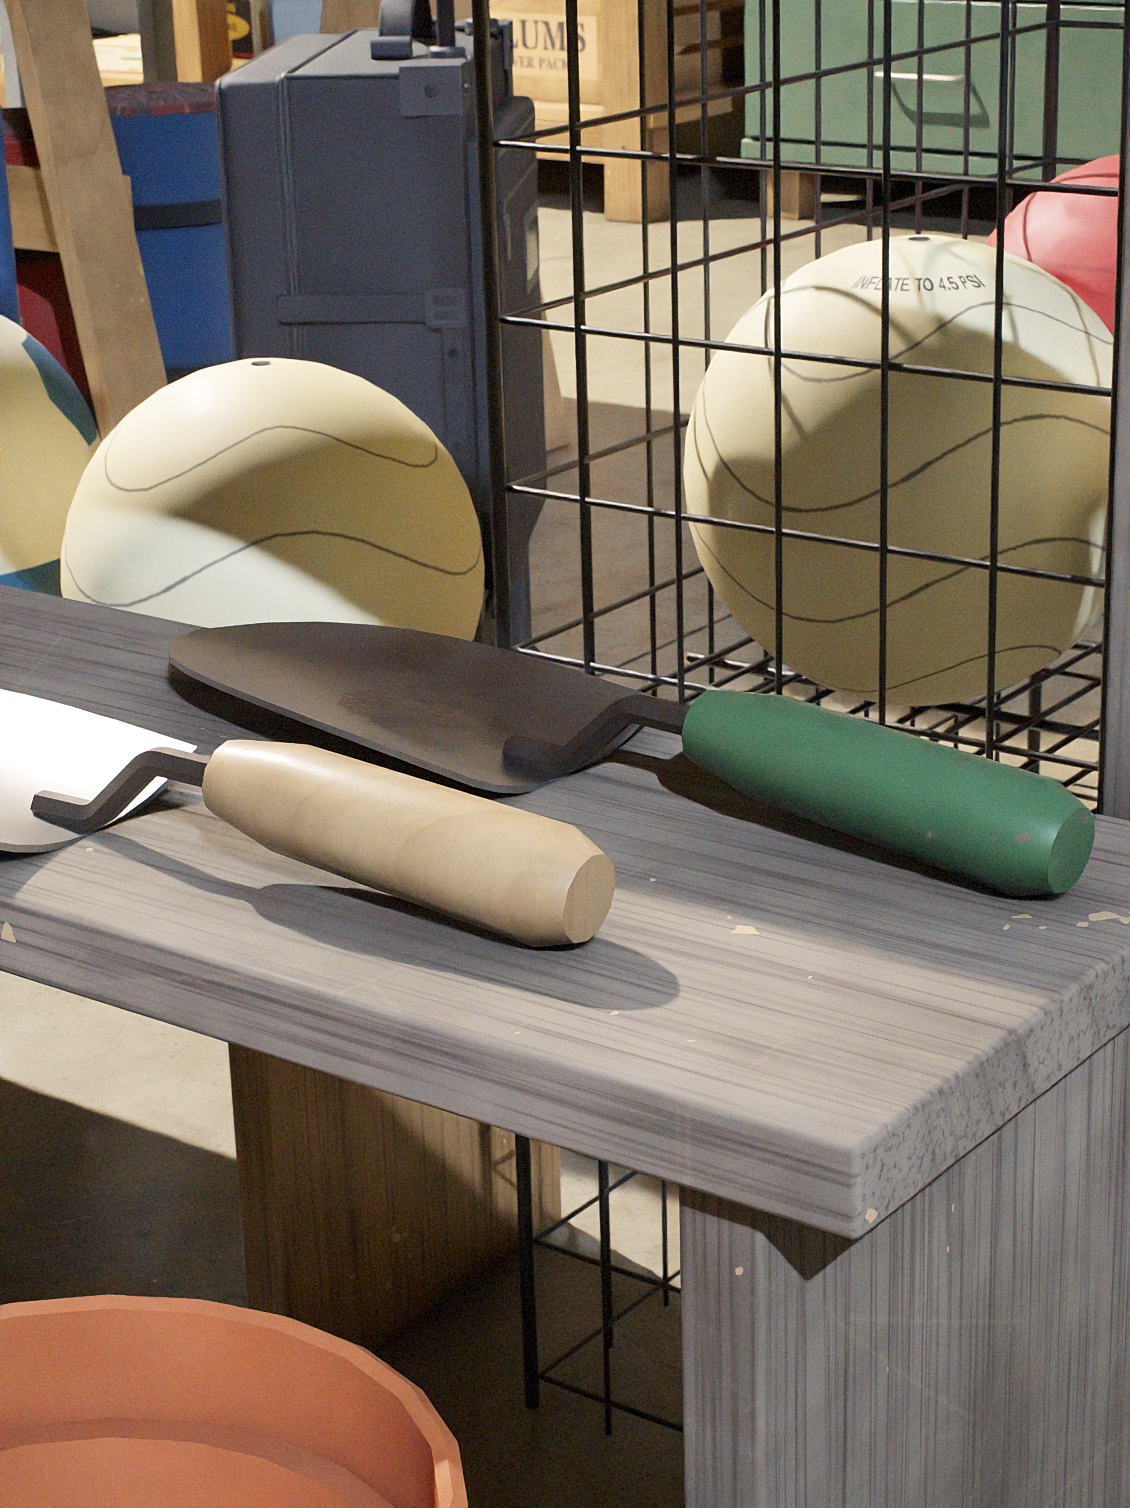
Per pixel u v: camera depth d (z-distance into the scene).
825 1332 0.663
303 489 1.371
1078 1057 0.674
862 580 1.242
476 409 2.135
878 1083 0.622
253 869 0.747
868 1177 0.600
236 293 2.110
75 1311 0.705
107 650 0.925
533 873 0.678
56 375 1.592
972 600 1.243
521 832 0.685
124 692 0.885
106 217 2.790
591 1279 1.578
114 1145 1.741
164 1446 0.706
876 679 1.286
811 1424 0.665
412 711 0.842
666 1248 1.532
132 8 6.004
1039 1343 0.760
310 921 0.714
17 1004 1.936
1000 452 1.224
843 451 1.230
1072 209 1.443
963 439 1.221
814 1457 0.669
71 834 0.771
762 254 1.437
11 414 1.543
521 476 2.224
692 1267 0.645
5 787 0.797
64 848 0.765
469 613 1.441
